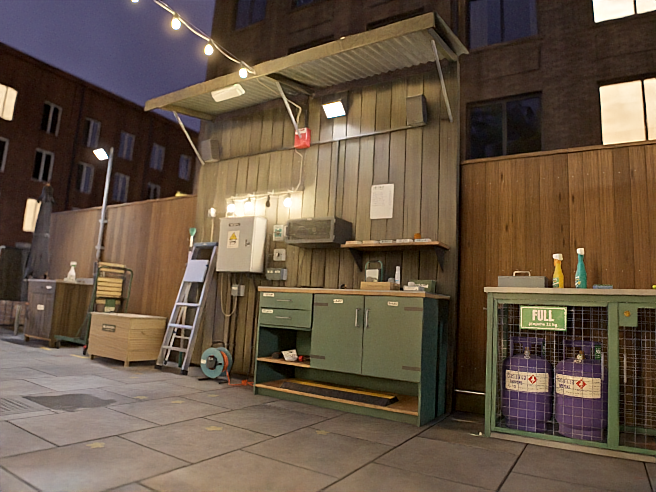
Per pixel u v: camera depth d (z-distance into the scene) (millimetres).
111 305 5413
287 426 2704
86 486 1627
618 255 2980
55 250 6976
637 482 1946
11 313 7045
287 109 4190
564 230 3192
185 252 5296
